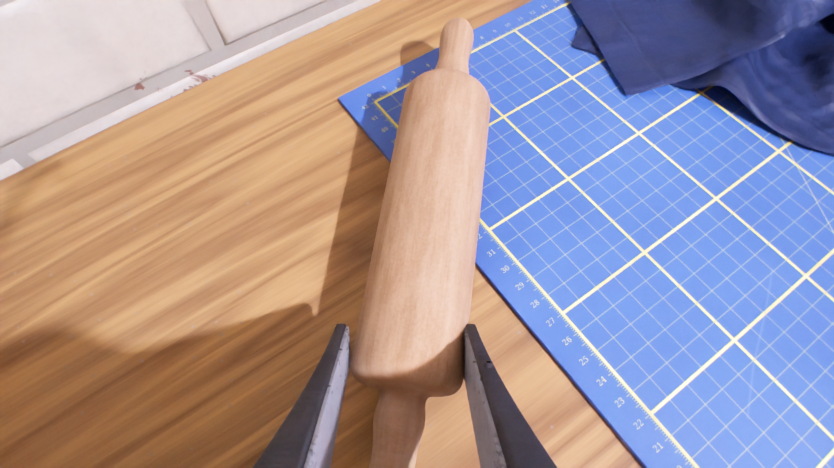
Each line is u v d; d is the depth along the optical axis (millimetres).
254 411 186
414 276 164
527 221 219
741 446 171
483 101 208
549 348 191
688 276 204
